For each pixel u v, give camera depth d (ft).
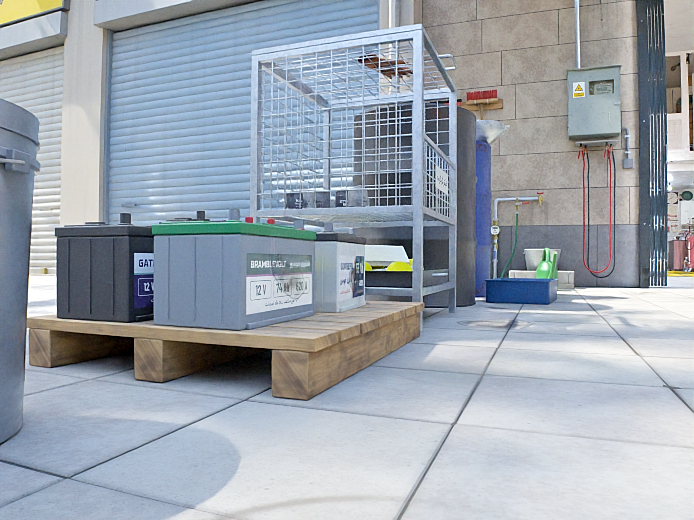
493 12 14.351
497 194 14.353
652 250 13.357
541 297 7.887
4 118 1.681
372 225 6.966
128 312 2.876
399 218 6.396
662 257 13.287
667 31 28.880
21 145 1.782
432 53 5.358
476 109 14.480
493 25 14.355
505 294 8.135
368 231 7.571
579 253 13.597
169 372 2.760
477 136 9.693
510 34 14.191
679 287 13.126
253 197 5.432
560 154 13.752
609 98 12.879
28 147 1.837
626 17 13.121
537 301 7.914
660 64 13.240
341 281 3.631
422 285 4.853
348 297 3.803
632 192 13.123
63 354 3.101
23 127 1.787
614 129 12.845
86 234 2.959
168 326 2.760
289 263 3.092
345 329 2.750
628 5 13.098
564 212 13.726
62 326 2.972
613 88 13.207
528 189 14.058
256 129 5.417
